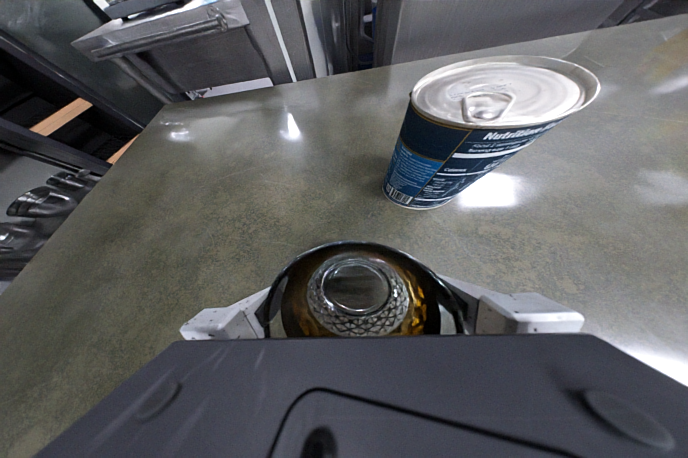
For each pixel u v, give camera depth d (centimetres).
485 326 5.1
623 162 16.3
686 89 18.8
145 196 26.3
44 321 19.1
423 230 16.5
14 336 18.9
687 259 12.3
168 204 24.6
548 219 15.1
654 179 15.1
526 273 13.6
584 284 12.7
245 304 7.0
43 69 71.4
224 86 225.2
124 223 24.3
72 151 84.0
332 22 60.7
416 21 32.8
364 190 19.9
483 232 15.5
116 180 29.7
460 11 31.3
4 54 66.3
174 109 39.2
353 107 27.7
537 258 13.9
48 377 16.2
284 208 20.7
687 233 13.0
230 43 43.0
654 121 17.7
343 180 21.1
